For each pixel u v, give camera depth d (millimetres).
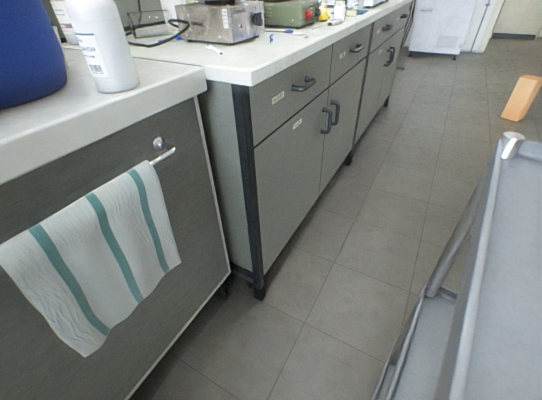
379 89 2159
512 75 3488
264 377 955
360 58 1442
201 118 795
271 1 1038
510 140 391
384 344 1029
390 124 2477
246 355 1011
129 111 522
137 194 540
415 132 2346
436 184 1779
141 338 777
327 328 1080
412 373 506
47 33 488
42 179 457
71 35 874
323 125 1230
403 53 4519
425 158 2023
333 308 1144
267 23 1065
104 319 561
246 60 686
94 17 446
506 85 3204
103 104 479
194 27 843
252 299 1184
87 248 475
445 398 171
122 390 769
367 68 1633
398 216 1558
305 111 1008
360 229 1487
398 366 495
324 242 1422
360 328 1077
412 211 1587
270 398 908
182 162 722
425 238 1427
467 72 3631
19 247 396
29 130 401
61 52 529
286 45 814
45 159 426
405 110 2712
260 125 763
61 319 473
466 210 481
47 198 471
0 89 442
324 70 1056
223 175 887
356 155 2079
